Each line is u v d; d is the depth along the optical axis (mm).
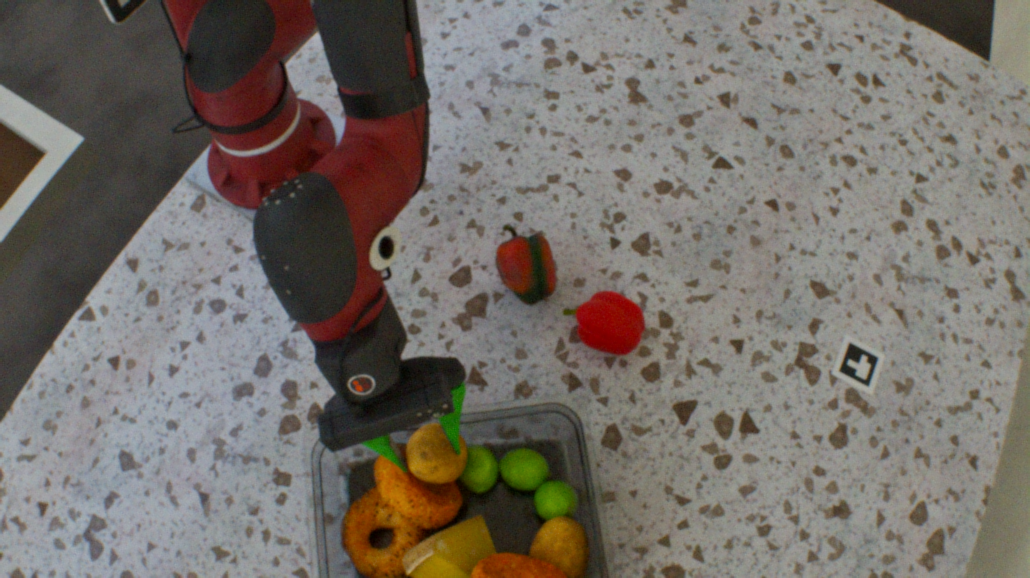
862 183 1052
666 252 993
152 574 783
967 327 942
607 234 1005
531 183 1042
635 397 899
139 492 830
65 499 818
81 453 849
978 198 1047
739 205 1029
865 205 1034
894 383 905
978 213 1033
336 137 1059
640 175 1050
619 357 923
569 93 1120
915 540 807
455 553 732
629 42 1175
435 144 1073
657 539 819
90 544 794
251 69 757
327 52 569
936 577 783
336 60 565
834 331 940
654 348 929
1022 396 1173
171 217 1016
